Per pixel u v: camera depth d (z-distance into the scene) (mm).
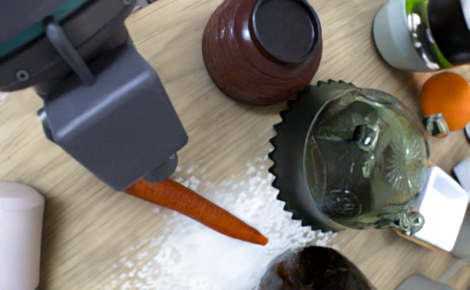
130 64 69
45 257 205
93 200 219
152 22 230
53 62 55
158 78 69
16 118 196
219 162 252
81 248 215
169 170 152
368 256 313
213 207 233
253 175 263
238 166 258
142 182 206
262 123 264
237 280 260
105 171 77
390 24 258
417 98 334
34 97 201
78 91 67
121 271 226
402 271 336
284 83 217
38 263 184
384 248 321
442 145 355
